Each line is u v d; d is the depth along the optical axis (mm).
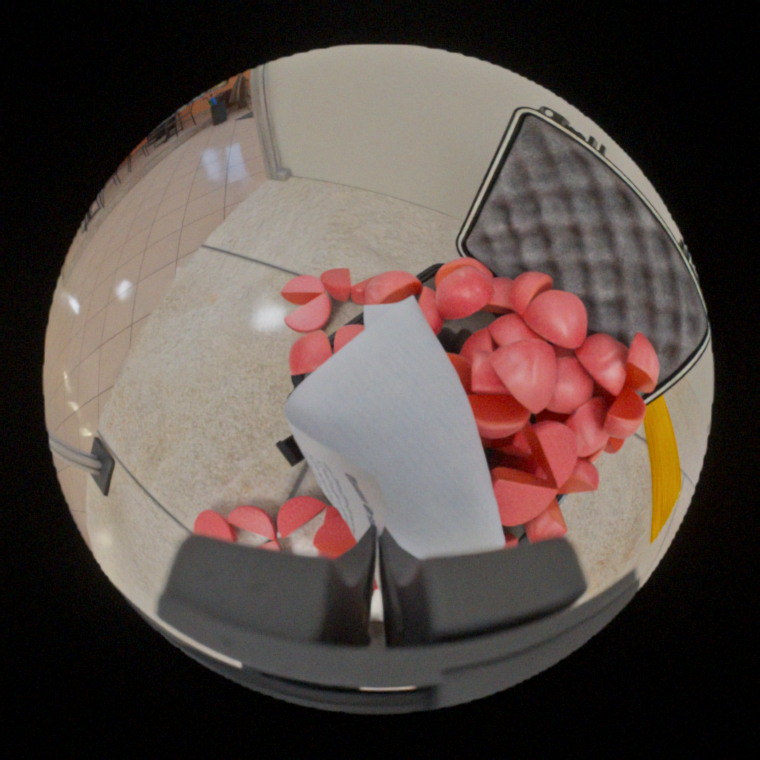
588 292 182
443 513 151
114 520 225
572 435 150
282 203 385
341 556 80
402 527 161
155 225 1406
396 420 147
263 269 341
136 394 283
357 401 149
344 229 365
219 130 2002
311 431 143
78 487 817
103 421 268
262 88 213
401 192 377
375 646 183
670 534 211
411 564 73
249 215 377
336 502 137
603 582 216
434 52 113
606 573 221
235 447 272
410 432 146
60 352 1086
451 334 248
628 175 147
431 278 260
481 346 200
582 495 261
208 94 1730
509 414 167
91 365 1067
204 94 1614
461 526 151
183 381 291
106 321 1158
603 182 113
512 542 166
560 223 169
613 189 113
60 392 990
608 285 167
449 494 146
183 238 1335
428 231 368
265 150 347
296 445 228
